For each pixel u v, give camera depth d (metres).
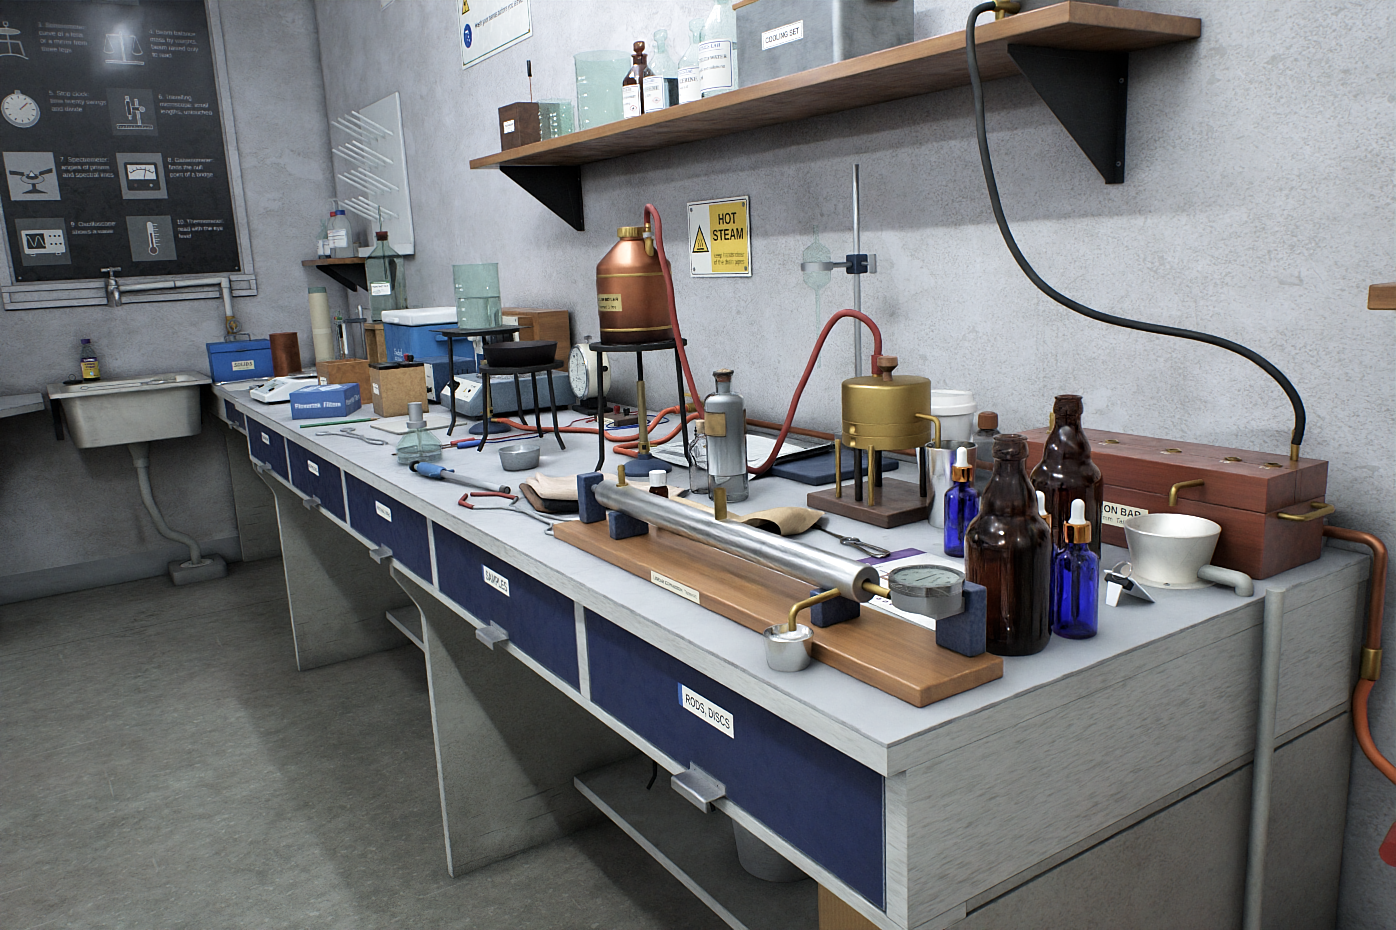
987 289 1.423
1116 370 1.274
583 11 2.234
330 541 2.928
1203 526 1.016
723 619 0.951
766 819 0.880
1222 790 0.955
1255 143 1.093
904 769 0.715
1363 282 1.026
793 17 1.387
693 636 0.913
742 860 1.692
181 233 3.803
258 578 3.839
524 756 1.961
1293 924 1.075
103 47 3.588
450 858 1.909
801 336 1.778
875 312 1.616
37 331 3.611
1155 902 0.920
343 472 1.943
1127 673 0.843
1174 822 0.917
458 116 2.909
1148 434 1.251
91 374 3.667
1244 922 0.996
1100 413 1.302
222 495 4.018
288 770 2.359
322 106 4.004
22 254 3.551
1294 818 1.041
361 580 2.993
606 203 2.277
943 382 1.518
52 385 3.611
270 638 3.209
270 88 3.896
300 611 2.911
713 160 1.916
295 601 2.900
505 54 2.592
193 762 2.420
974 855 0.771
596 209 2.320
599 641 1.107
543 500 1.381
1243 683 0.946
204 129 3.793
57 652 3.176
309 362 4.119
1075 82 1.171
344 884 1.914
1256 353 1.032
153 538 3.908
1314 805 1.061
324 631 2.957
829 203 1.667
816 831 0.820
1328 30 1.018
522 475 1.621
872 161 1.571
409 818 2.131
